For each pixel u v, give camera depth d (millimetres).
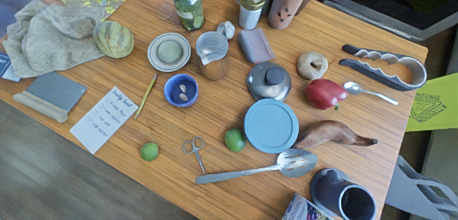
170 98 420
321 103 395
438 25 990
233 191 396
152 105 439
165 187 397
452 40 1348
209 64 362
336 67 468
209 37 389
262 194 395
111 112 434
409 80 461
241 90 451
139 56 470
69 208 1077
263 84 425
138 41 480
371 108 443
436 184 720
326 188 357
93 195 1095
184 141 420
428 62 1325
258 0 396
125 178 1119
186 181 400
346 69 467
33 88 438
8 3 1408
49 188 1102
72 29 475
